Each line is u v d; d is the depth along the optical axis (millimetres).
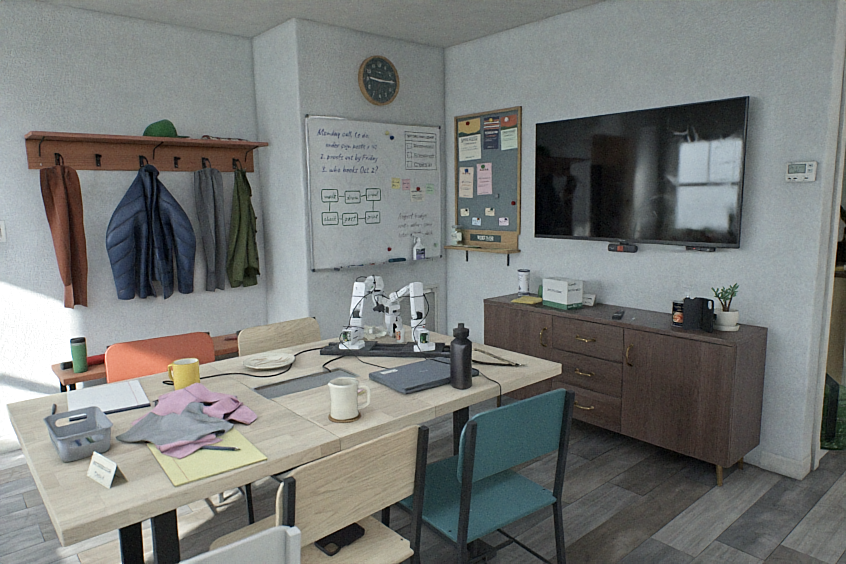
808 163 2581
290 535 998
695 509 2519
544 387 3353
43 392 3309
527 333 3407
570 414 1707
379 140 3940
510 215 3939
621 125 3169
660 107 2996
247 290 4054
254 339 2571
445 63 4262
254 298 4094
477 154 4109
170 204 3460
